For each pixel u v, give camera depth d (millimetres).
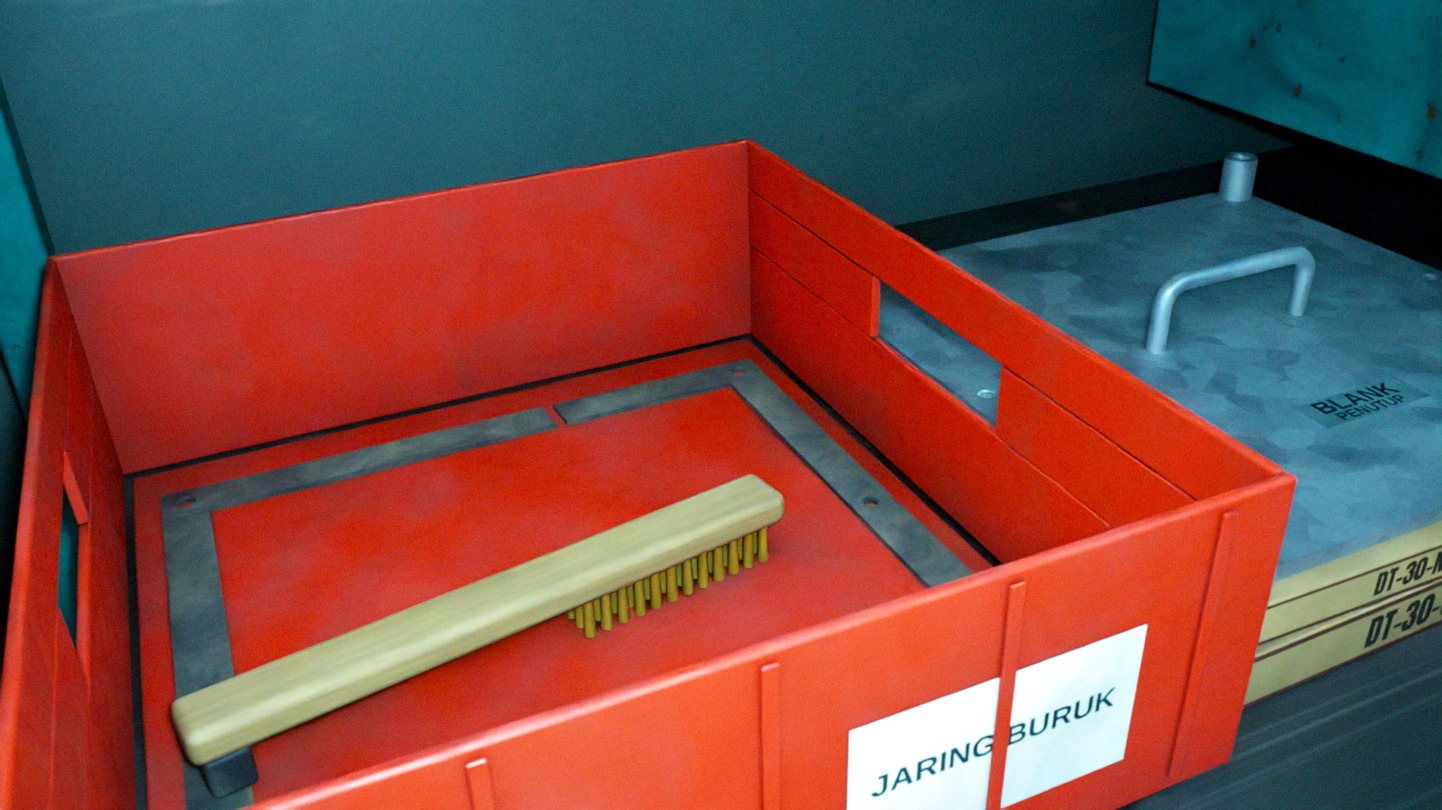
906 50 974
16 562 378
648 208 721
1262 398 602
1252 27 865
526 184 684
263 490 641
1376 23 774
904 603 347
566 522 612
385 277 674
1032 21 1011
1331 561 500
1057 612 376
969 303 546
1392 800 456
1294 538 501
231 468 667
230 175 807
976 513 581
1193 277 634
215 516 626
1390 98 778
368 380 697
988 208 1009
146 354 639
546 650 528
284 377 675
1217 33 896
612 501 627
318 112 812
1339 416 585
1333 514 515
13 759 306
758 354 766
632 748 327
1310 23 820
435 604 498
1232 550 399
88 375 616
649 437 682
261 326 658
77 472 510
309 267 654
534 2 838
